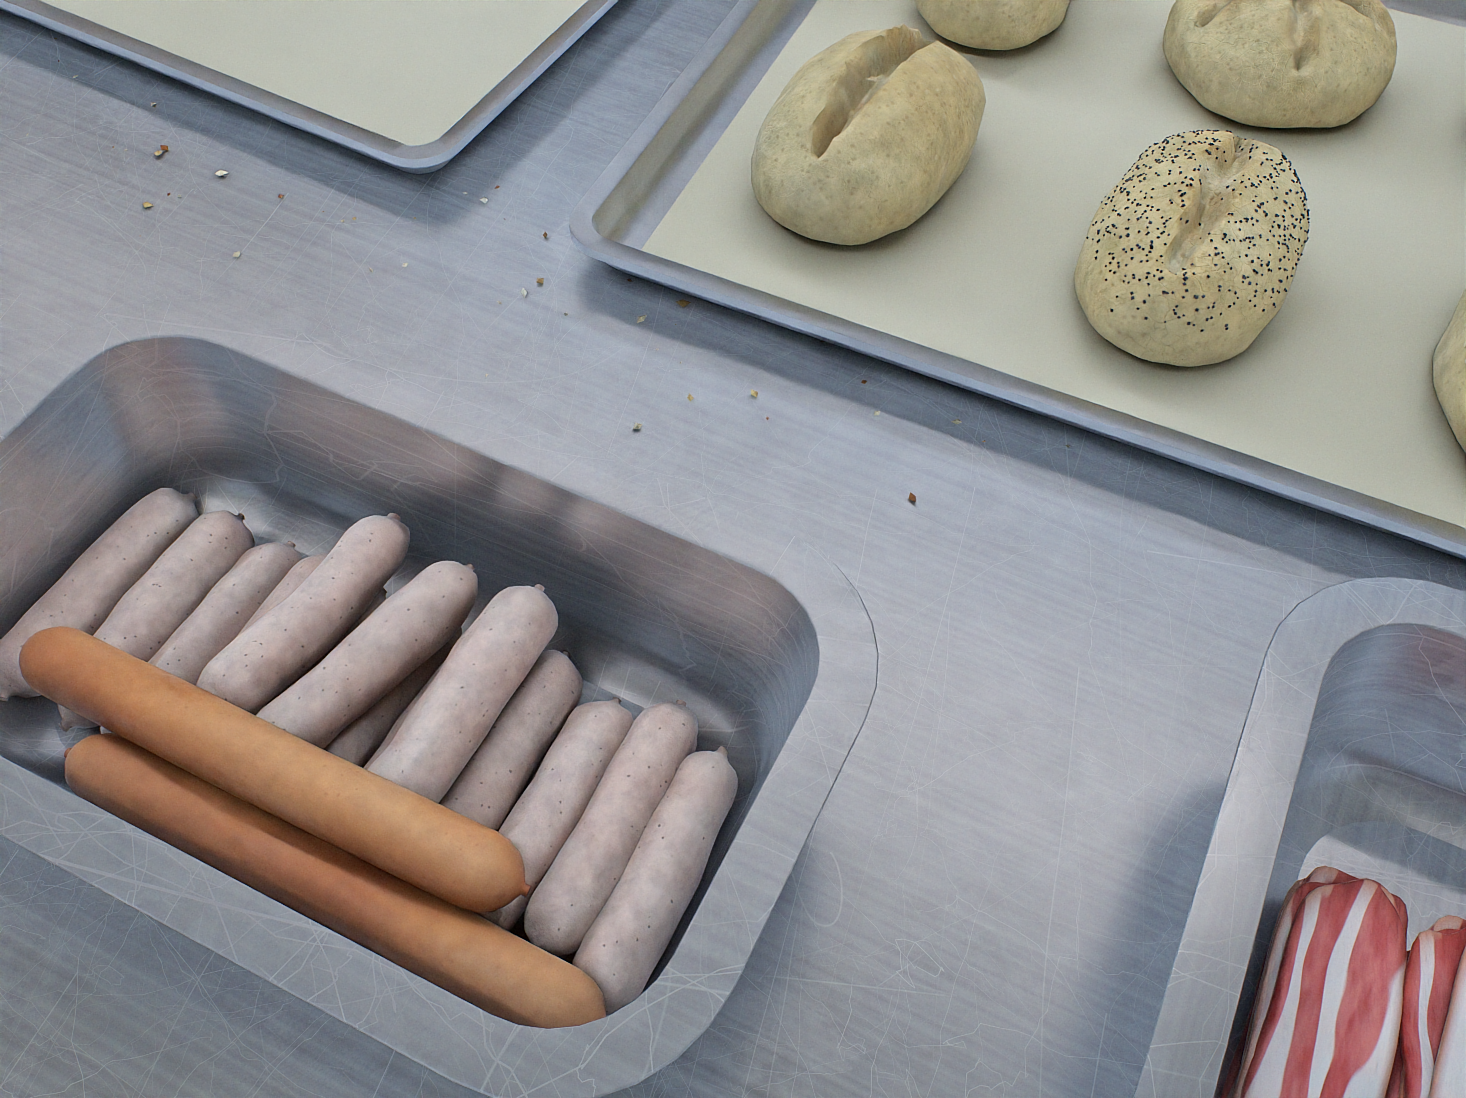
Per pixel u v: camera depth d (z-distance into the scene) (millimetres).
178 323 406
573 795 367
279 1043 348
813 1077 348
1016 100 587
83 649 363
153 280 508
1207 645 430
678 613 390
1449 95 602
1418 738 386
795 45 605
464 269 518
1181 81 592
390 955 329
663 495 375
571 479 377
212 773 340
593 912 351
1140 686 421
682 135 558
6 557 391
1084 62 606
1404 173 568
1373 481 468
